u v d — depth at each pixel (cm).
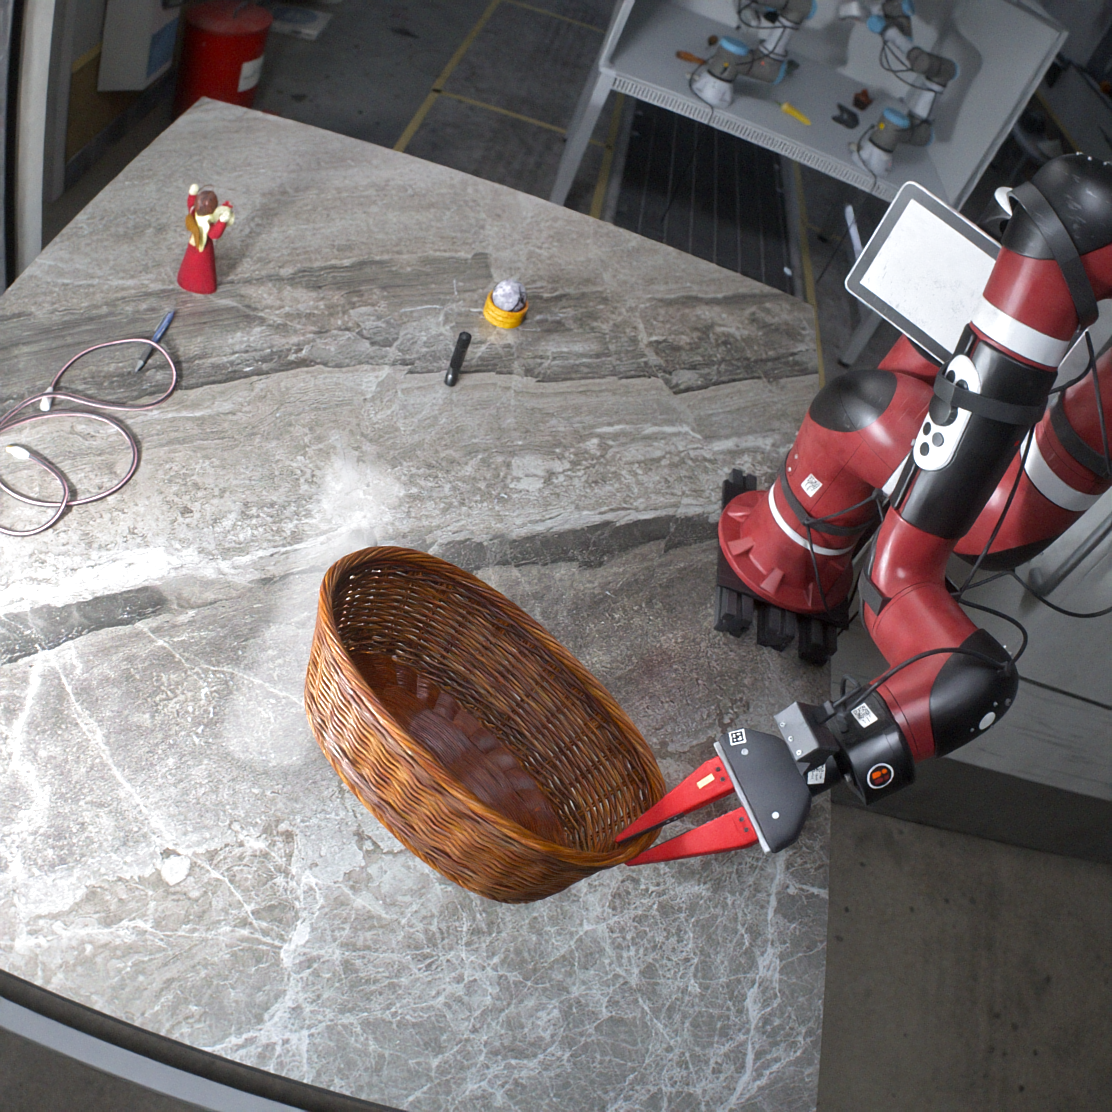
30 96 126.2
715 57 271.8
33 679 97.5
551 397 152.0
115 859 89.3
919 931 212.1
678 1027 97.4
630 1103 90.5
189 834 93.9
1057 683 184.5
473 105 384.4
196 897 90.1
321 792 101.9
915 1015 197.7
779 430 165.7
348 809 101.7
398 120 358.8
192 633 108.1
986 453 81.8
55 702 96.9
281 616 113.5
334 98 356.6
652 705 122.8
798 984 104.6
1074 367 131.1
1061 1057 199.6
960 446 82.3
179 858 91.9
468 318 157.6
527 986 95.7
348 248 159.7
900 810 226.2
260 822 97.5
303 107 345.9
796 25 261.4
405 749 80.0
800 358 181.9
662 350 168.8
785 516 129.8
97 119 276.5
